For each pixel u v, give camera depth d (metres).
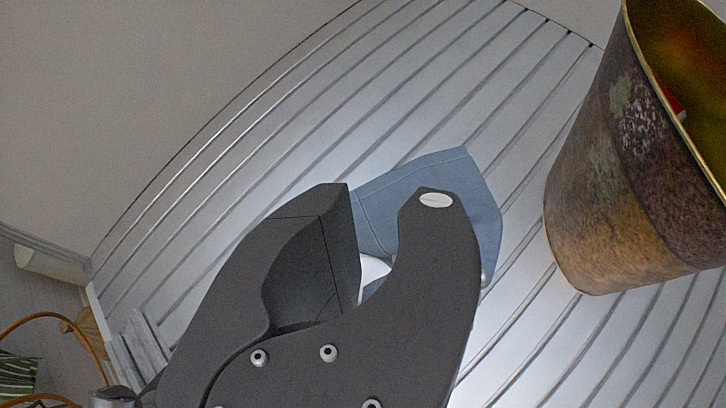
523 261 0.412
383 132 0.533
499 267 0.417
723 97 0.185
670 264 0.188
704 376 0.273
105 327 0.511
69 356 0.946
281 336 0.074
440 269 0.086
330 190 0.134
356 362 0.067
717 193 0.116
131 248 0.560
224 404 0.061
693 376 0.280
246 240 0.105
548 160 0.456
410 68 0.575
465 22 0.598
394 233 0.431
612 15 0.436
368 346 0.070
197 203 0.561
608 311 0.367
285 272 0.103
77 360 0.973
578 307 0.371
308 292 0.120
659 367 0.305
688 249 0.160
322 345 0.072
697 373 0.279
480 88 0.543
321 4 0.632
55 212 0.464
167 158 0.612
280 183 0.537
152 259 0.541
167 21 0.435
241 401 0.061
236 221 0.528
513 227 0.432
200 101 0.590
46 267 0.995
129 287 0.532
